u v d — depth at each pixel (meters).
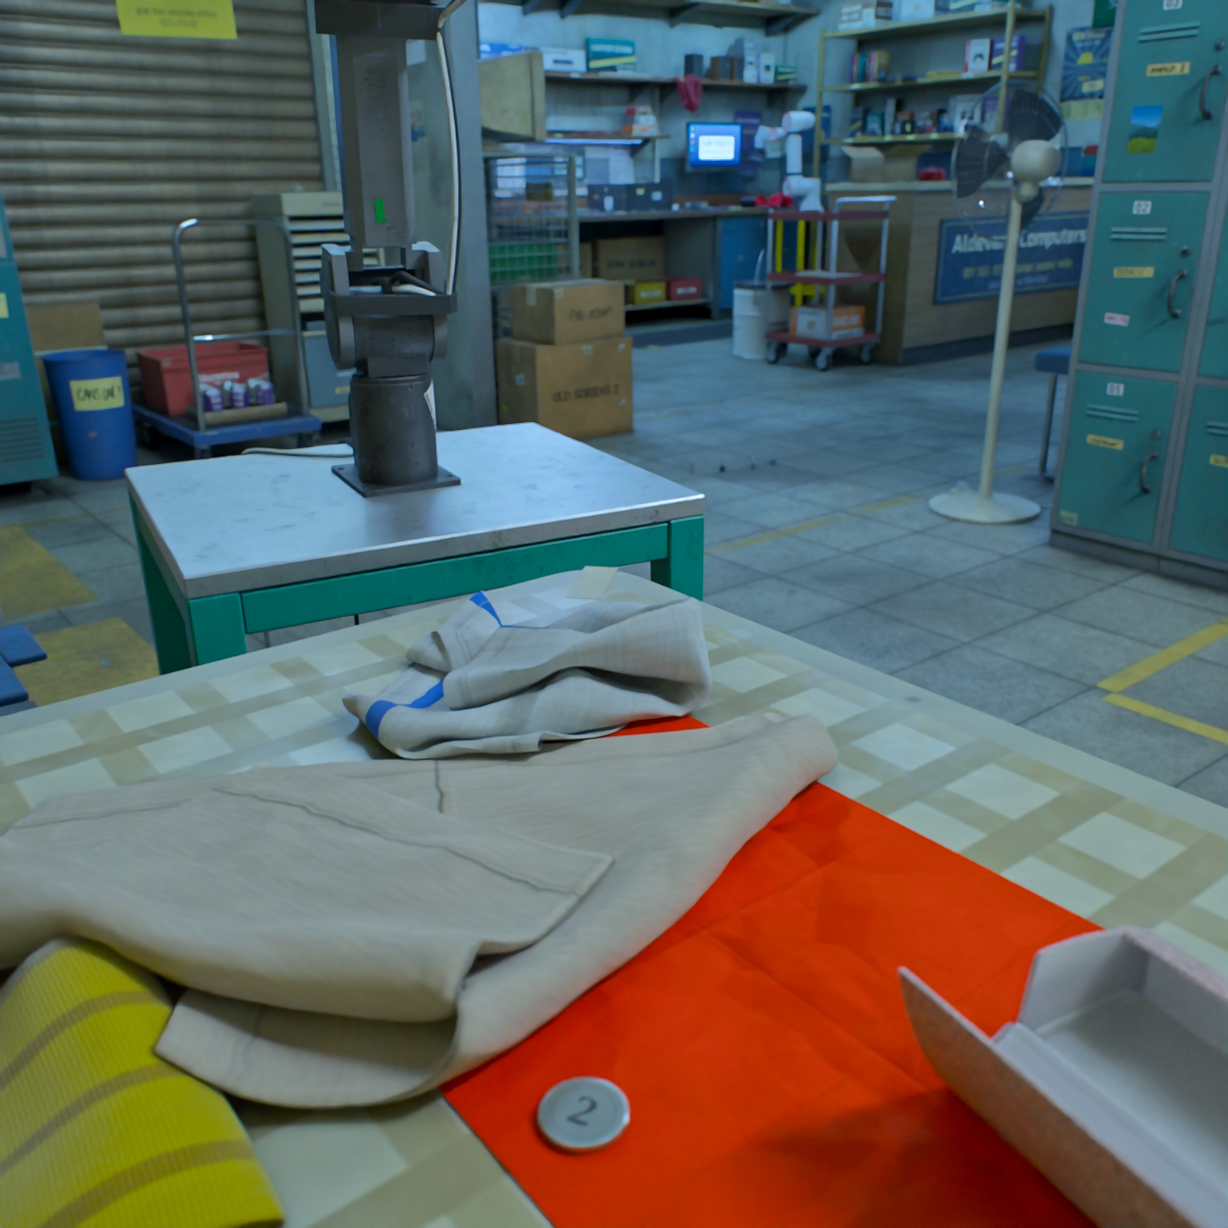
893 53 8.045
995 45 7.181
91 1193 0.267
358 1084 0.314
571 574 0.736
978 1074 0.276
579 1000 0.353
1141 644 2.492
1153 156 2.702
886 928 0.384
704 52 8.326
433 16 0.763
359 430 0.887
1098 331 2.902
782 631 2.590
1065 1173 0.262
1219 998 0.306
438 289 0.858
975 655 2.447
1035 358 3.675
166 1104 0.293
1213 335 2.686
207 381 4.231
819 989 0.356
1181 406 2.781
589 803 0.436
